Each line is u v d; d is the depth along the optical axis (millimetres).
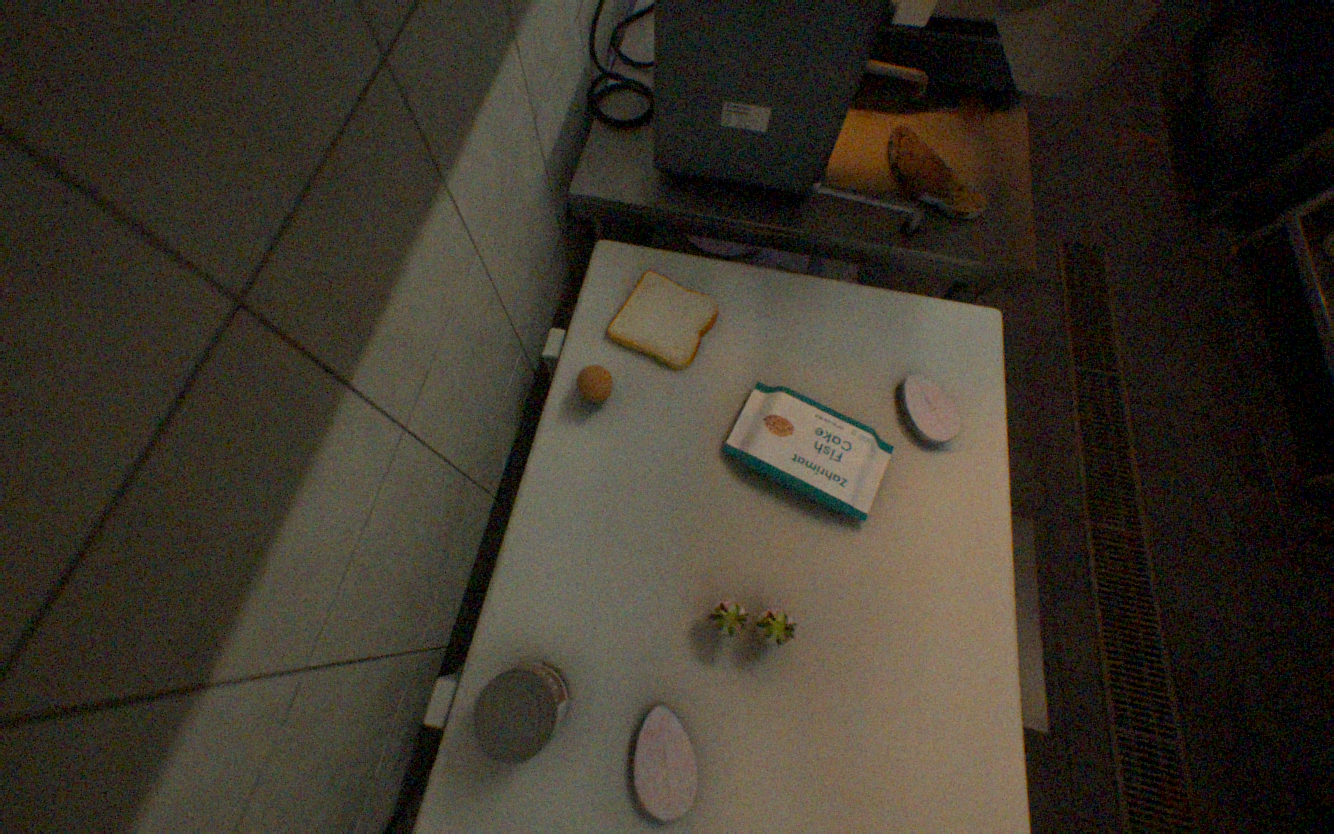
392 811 592
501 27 488
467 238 505
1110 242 1779
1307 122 1470
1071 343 1634
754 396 620
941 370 650
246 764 350
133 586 251
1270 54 1616
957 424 603
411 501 497
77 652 234
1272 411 1549
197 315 254
